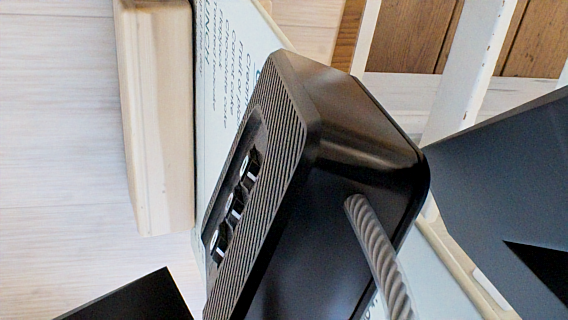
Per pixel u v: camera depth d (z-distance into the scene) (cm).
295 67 7.6
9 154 25.1
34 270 28.9
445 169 6.0
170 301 6.8
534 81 136.2
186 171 24.5
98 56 24.1
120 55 22.4
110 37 23.8
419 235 8.6
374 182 5.8
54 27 22.9
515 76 136.0
